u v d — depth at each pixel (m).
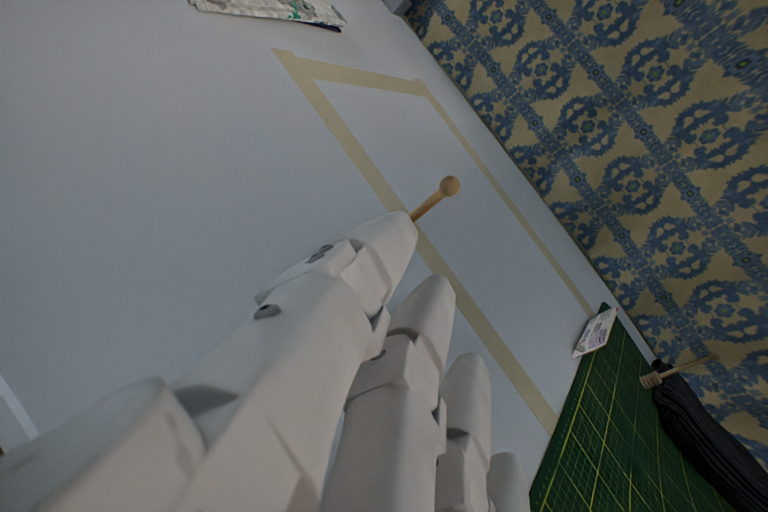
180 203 0.232
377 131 0.456
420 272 0.359
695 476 0.532
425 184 0.466
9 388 0.143
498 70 0.778
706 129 0.620
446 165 0.541
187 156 0.254
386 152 0.443
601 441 0.410
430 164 0.507
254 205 0.270
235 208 0.258
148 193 0.221
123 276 0.188
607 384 0.500
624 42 0.660
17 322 0.153
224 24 0.366
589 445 0.389
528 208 0.684
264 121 0.327
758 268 0.641
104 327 0.171
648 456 0.470
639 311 0.750
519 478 0.084
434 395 0.067
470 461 0.070
